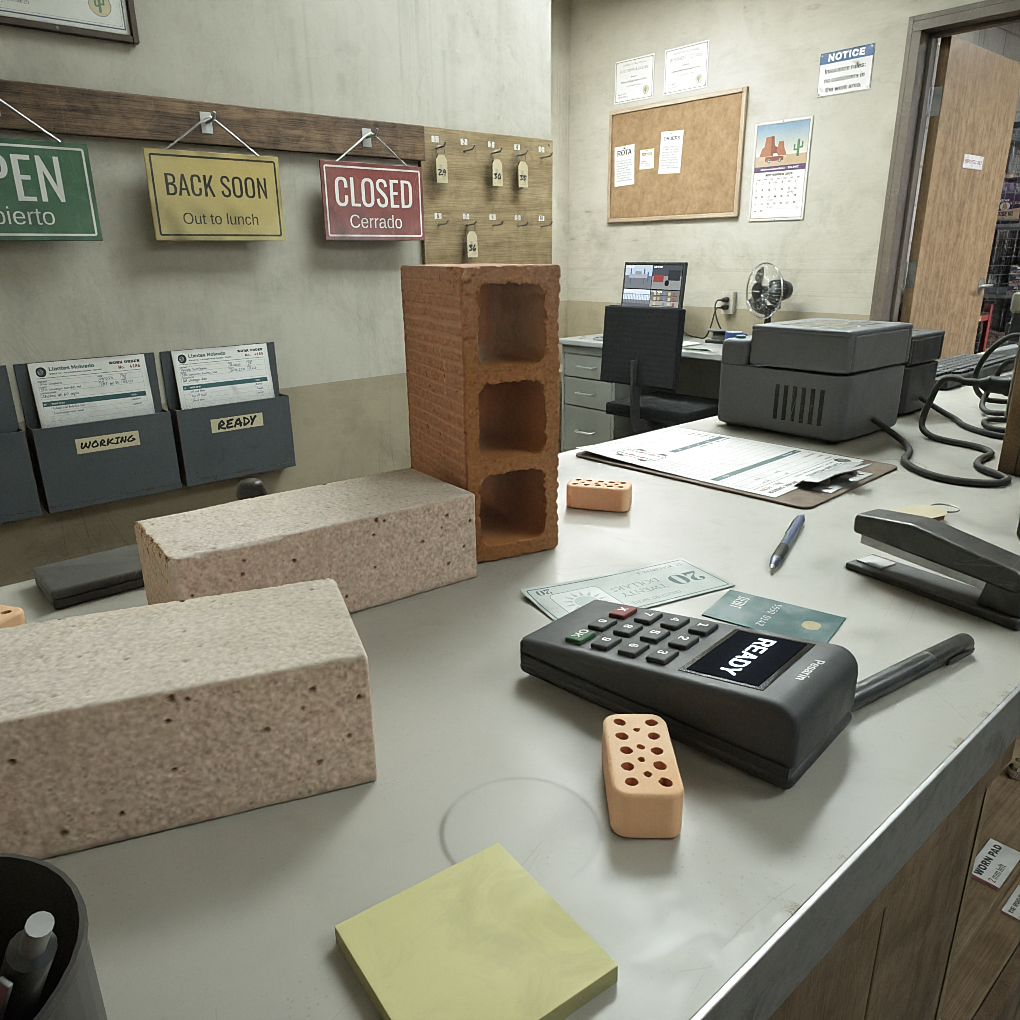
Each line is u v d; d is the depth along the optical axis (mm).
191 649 374
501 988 271
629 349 3640
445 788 385
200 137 1599
